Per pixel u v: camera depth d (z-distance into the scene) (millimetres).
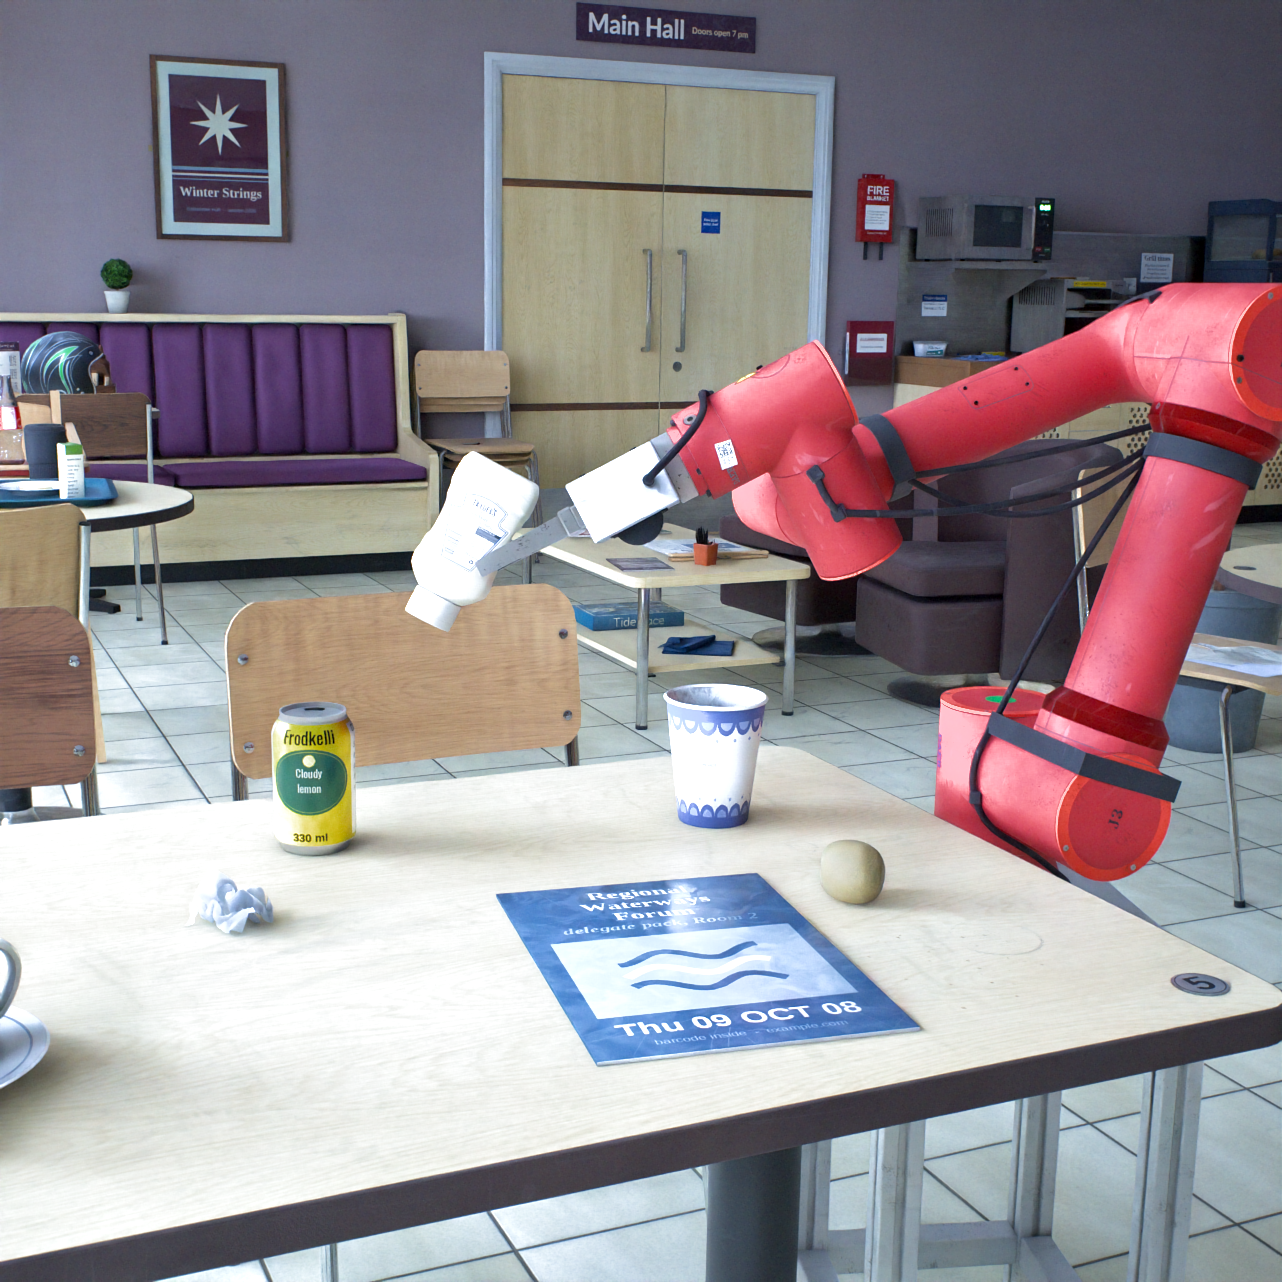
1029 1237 1965
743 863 1387
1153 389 1581
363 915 1261
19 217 6912
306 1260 2148
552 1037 1061
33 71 6830
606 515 1409
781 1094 991
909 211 8547
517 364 7883
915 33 8372
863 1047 1054
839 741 4650
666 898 1297
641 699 4718
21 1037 1010
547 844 1427
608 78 7789
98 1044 1042
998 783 1584
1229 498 1500
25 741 1937
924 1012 1106
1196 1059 1099
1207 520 1497
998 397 1580
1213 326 1480
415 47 7416
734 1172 1374
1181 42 9008
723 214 8153
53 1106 963
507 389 7684
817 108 8236
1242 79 9212
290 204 7331
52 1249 821
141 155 7053
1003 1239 1966
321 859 1381
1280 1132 2515
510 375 7879
